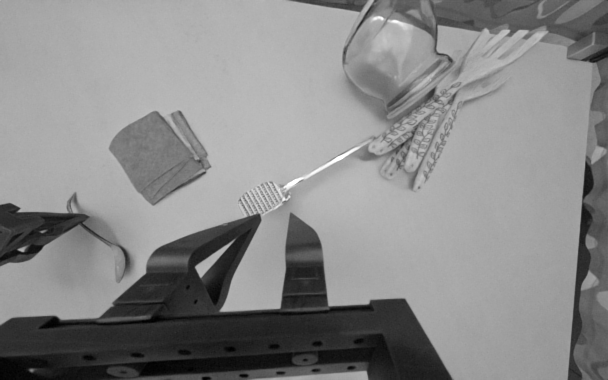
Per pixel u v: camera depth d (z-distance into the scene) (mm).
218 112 269
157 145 241
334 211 263
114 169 263
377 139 219
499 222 265
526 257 263
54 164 262
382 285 259
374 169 267
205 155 260
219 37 275
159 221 259
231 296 255
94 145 264
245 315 52
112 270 255
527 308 260
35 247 201
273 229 261
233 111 269
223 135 267
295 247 68
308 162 267
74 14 274
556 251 264
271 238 260
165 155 240
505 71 278
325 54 275
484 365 255
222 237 86
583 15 252
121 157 242
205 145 266
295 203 263
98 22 274
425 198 266
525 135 273
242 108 269
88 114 266
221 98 270
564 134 274
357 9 330
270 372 55
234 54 274
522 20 262
